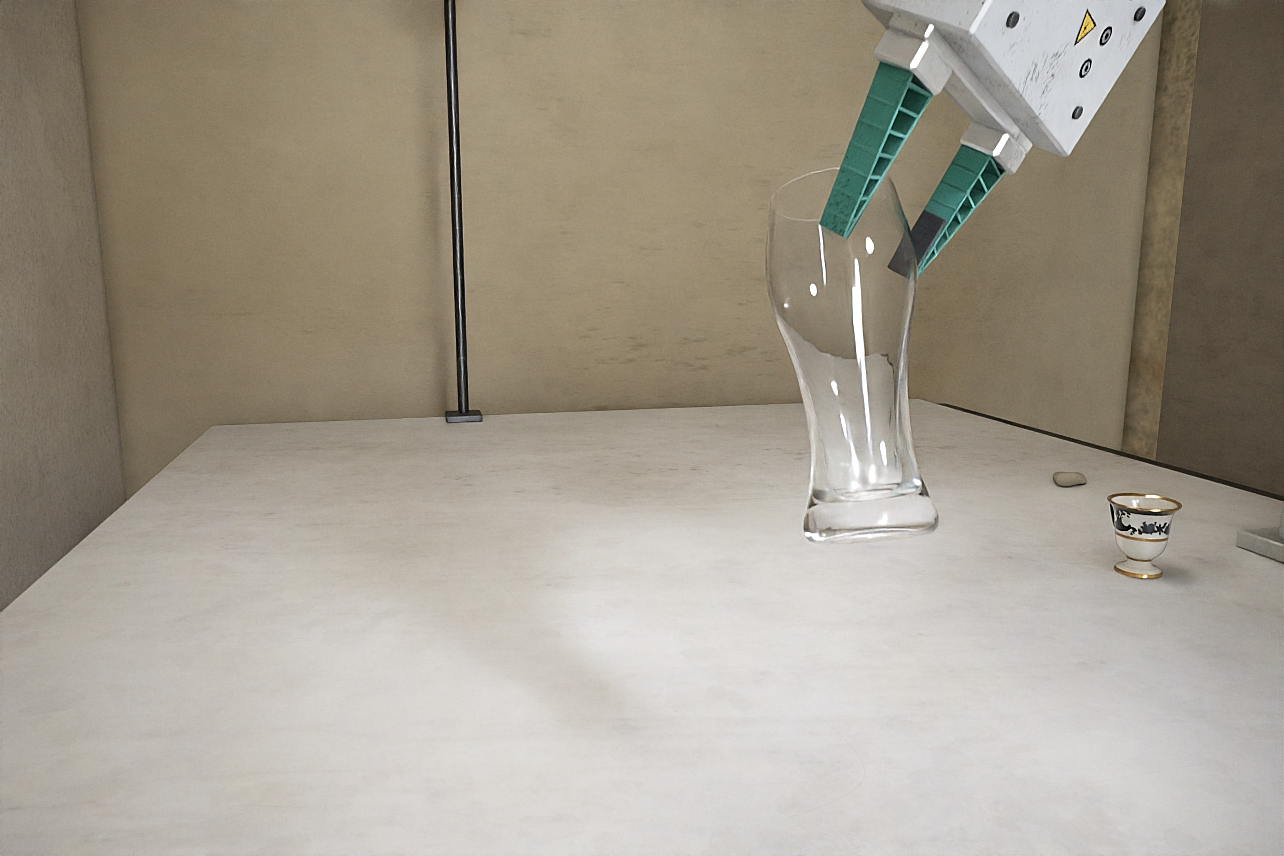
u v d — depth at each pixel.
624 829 0.472
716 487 1.165
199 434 1.644
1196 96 1.930
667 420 1.637
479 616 0.749
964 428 1.561
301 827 0.473
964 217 0.461
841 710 0.595
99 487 1.478
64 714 0.590
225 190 1.587
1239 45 1.830
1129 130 2.029
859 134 0.396
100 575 0.846
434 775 0.521
